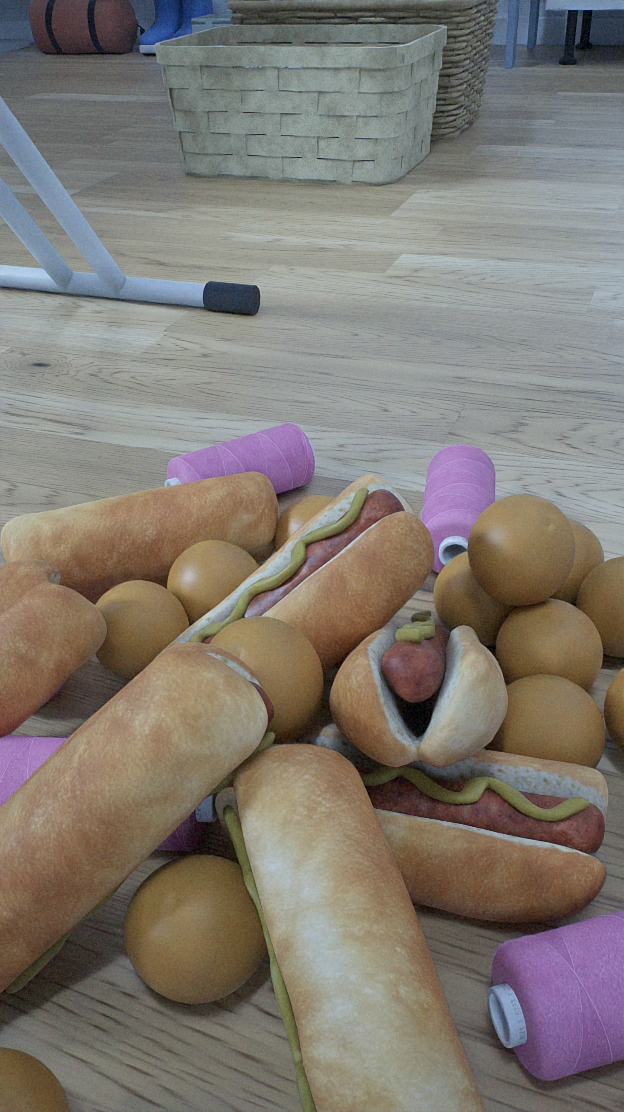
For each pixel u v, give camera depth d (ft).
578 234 3.599
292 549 1.402
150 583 1.574
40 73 7.761
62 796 1.021
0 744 1.309
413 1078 0.843
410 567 1.334
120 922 1.231
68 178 4.671
